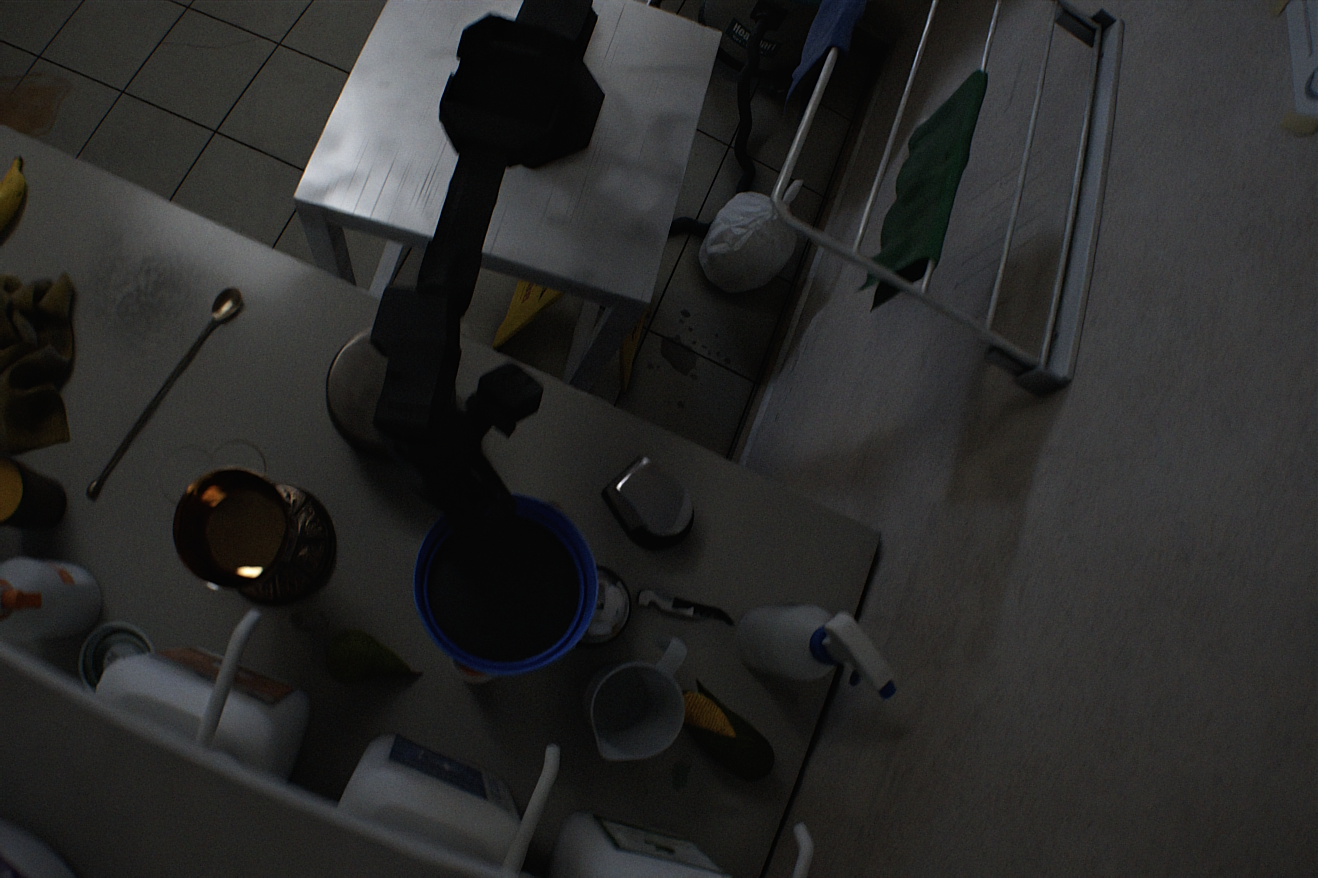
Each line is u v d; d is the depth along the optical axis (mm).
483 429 696
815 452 1473
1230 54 720
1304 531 469
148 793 250
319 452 886
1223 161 686
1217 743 468
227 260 889
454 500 709
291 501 849
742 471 1023
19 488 693
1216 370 610
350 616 865
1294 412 513
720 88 2153
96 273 840
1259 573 493
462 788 713
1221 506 552
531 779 888
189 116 1736
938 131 949
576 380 1417
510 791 879
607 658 937
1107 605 631
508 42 655
